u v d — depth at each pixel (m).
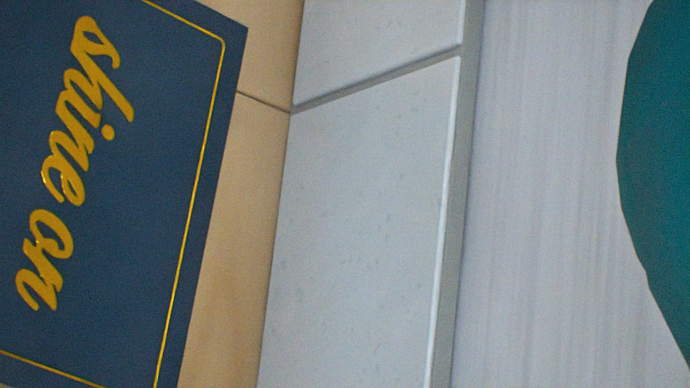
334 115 0.541
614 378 0.435
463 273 0.488
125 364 0.507
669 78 0.064
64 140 0.508
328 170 0.536
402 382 0.482
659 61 0.065
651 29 0.067
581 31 0.480
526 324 0.464
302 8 0.574
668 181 0.063
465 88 0.503
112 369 0.504
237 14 0.557
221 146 0.542
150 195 0.523
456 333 0.483
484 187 0.492
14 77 0.502
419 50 0.518
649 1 0.463
